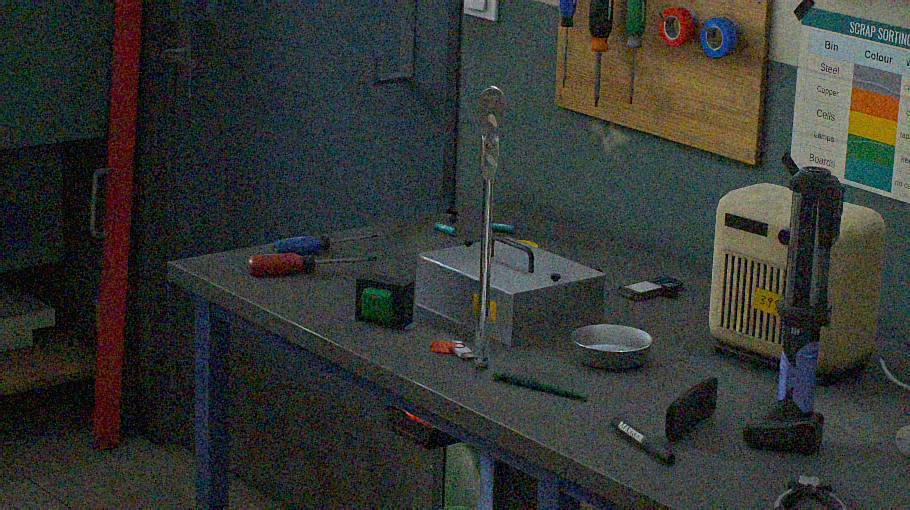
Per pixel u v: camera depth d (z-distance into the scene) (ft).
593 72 11.459
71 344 16.449
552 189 11.938
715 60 10.724
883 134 9.982
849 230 9.259
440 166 12.911
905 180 9.919
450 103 12.518
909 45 9.780
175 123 15.300
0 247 15.350
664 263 11.157
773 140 10.550
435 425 9.472
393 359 9.617
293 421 14.644
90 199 16.237
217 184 14.972
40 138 15.070
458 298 10.090
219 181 14.945
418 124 13.022
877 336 10.147
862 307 9.429
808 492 8.325
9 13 14.687
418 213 13.159
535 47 11.869
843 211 9.375
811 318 8.541
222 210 14.971
